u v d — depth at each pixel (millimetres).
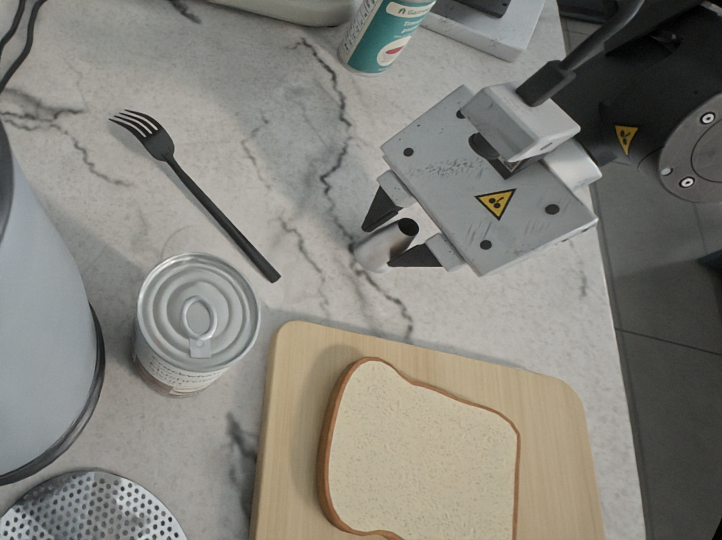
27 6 496
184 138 426
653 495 1136
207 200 387
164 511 298
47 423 228
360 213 395
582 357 346
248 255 372
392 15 400
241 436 321
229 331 252
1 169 131
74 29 483
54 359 195
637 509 305
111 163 414
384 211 349
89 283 367
